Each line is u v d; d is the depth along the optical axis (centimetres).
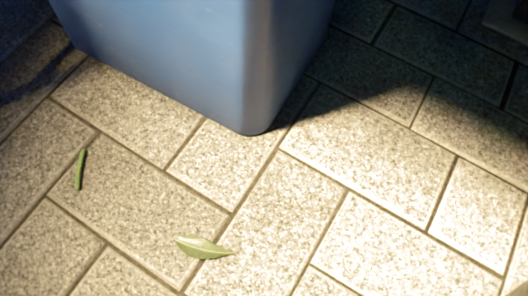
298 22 47.6
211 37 43.2
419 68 65.1
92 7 51.3
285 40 46.2
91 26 55.6
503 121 60.1
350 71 64.0
